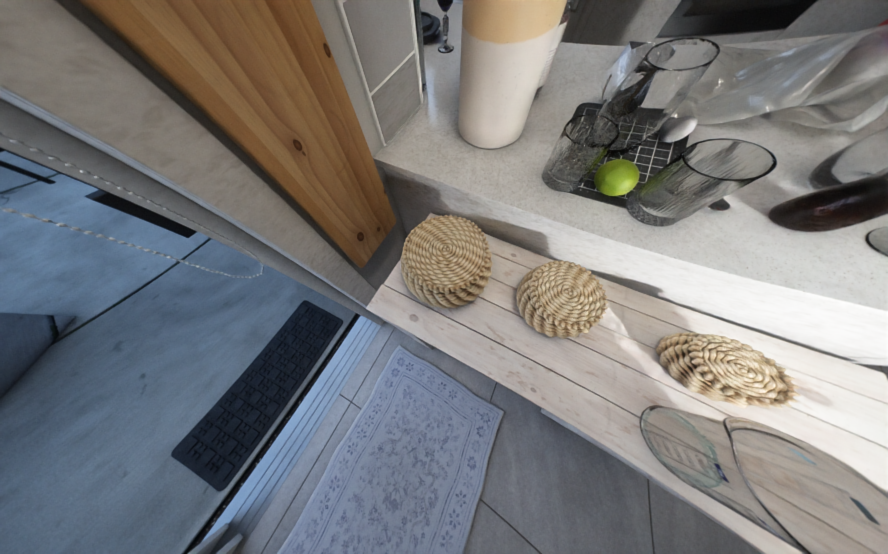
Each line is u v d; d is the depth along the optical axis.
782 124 0.475
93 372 1.188
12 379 1.189
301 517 0.903
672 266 0.380
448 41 0.725
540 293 0.397
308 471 0.961
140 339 1.242
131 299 1.342
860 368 0.421
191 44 0.220
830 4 1.595
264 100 0.271
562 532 0.865
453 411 1.015
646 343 0.436
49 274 1.429
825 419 0.393
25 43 0.189
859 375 0.417
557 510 0.885
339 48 0.357
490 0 0.321
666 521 0.881
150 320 1.283
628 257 0.430
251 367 1.142
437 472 0.930
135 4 0.199
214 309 1.292
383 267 0.781
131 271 1.421
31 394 1.169
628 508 0.889
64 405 1.139
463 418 1.002
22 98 0.194
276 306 1.282
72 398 1.148
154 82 0.232
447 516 0.880
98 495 1.000
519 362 0.427
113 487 1.004
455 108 0.577
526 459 0.942
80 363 1.210
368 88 0.420
